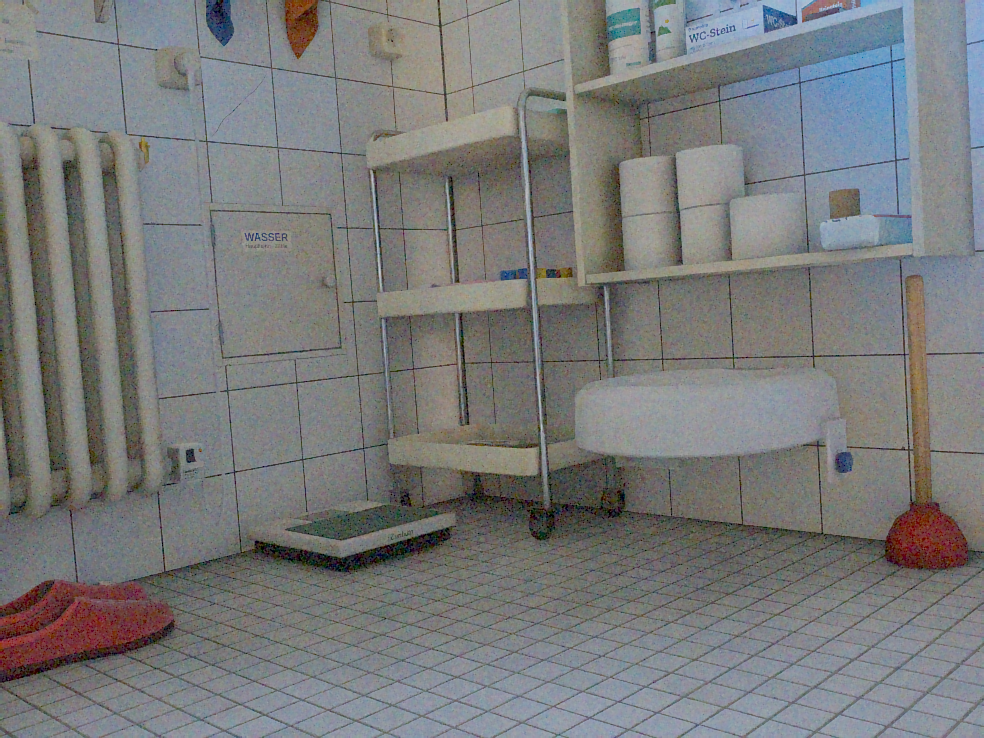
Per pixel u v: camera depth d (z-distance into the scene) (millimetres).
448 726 989
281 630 1338
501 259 2127
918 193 1311
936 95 1347
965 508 1497
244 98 1833
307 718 1034
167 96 1722
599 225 1751
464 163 1978
